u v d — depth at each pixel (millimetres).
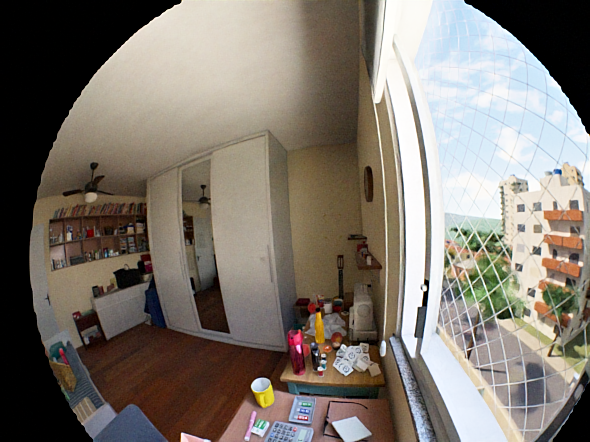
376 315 1128
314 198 2231
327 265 2345
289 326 2129
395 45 281
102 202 1755
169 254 2083
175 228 1994
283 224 2076
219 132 1461
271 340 2004
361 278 2303
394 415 494
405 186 495
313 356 747
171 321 2311
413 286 539
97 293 1592
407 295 547
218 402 1165
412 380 388
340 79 955
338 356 865
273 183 1786
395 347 545
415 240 516
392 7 115
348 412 525
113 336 1703
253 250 1847
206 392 1252
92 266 1619
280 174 1977
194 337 2183
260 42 551
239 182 1751
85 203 1369
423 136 324
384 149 635
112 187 1692
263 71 806
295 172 2211
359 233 2215
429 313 387
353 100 1210
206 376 1464
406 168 485
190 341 2068
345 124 1610
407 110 447
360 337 973
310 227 2299
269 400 557
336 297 2117
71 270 1141
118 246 2085
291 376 732
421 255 520
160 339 1989
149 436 195
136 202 2563
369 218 1379
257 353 1941
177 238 2012
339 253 2295
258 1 238
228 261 1921
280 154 1959
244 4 234
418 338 431
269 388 562
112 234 1939
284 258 2082
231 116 1250
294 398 603
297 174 2212
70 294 1071
